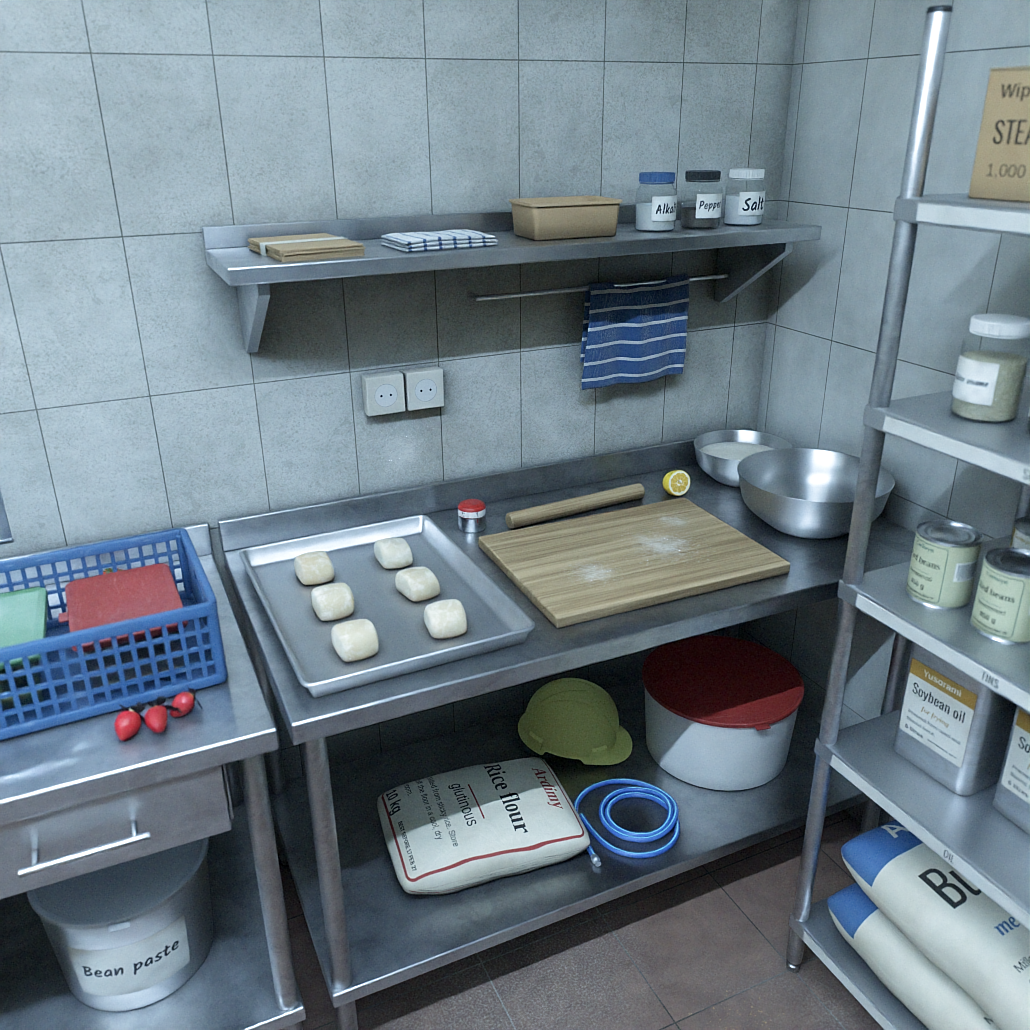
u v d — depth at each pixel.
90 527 1.825
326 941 1.768
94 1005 1.630
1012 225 1.195
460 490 2.133
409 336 1.965
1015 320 1.354
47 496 1.770
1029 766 1.480
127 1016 1.624
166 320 1.748
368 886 1.893
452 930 1.789
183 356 1.784
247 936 1.780
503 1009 1.888
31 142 1.557
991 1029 1.547
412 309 1.947
